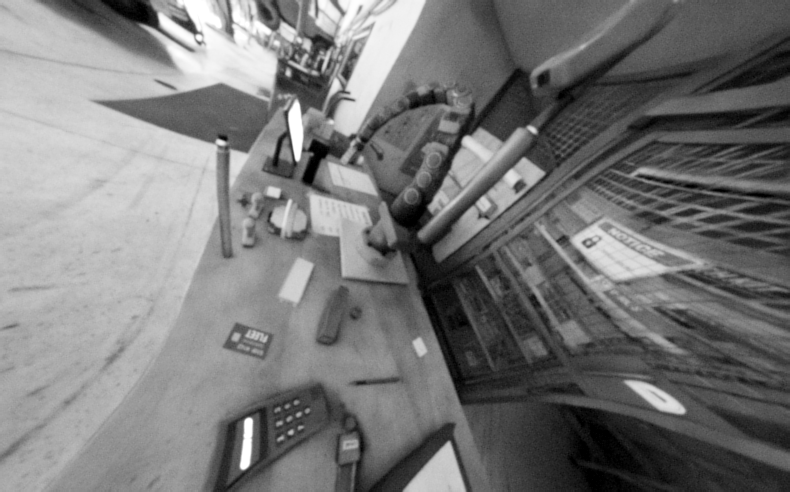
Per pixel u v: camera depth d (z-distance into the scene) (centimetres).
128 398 20.9
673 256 72.1
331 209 72.7
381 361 43.7
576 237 97.9
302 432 24.9
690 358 70.7
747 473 162.2
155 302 81.7
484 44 124.0
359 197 90.7
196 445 21.0
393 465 29.5
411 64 128.4
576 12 87.5
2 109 108.5
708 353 166.8
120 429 19.9
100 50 181.2
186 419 21.7
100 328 70.1
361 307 51.4
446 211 43.9
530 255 120.9
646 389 69.8
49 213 85.9
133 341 71.2
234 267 38.9
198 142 168.7
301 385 31.6
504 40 124.3
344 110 229.6
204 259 35.8
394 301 59.4
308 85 232.2
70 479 18.4
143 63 204.7
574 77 21.7
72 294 72.9
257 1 550.9
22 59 135.1
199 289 31.9
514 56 131.9
